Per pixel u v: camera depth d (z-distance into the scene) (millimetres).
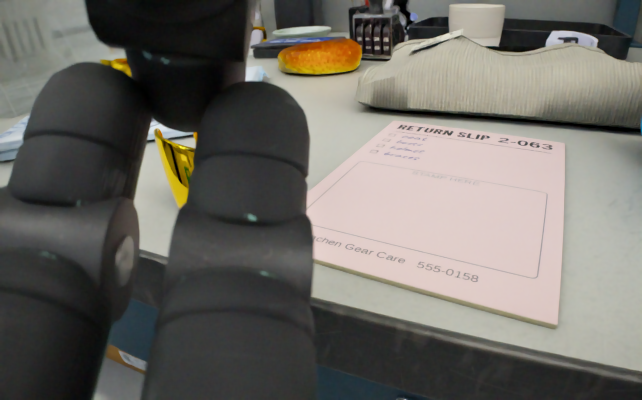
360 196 173
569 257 131
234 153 64
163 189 196
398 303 119
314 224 155
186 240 57
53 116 58
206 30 57
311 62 391
